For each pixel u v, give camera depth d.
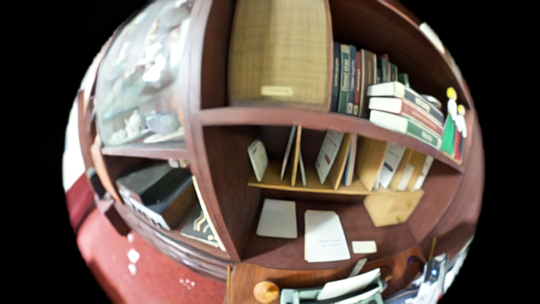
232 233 0.290
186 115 0.144
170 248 0.456
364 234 0.437
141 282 0.386
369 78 0.225
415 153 0.337
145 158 0.636
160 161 0.669
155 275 0.554
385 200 0.436
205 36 0.090
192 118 0.146
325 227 0.487
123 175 0.436
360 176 0.449
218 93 0.173
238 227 0.337
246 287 0.275
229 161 0.257
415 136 0.128
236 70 0.156
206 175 0.189
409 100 0.117
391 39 0.098
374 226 0.465
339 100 0.276
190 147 0.168
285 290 0.238
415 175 0.335
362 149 0.443
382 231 0.429
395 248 0.326
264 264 0.355
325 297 0.186
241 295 0.248
